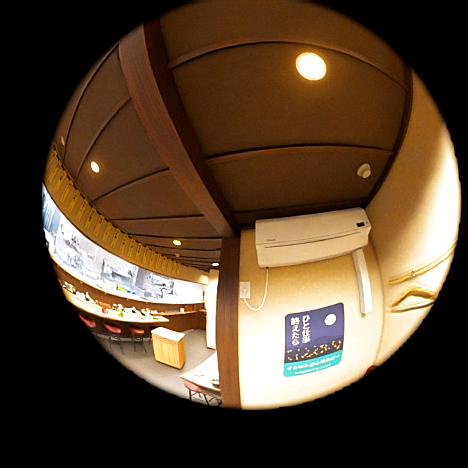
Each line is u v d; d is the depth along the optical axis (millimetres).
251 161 582
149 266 1830
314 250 663
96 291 551
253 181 682
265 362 352
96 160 427
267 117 417
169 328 1794
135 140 425
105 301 631
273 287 721
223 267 848
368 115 327
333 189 722
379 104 260
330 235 651
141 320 976
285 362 329
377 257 621
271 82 309
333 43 124
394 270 397
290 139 488
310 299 617
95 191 677
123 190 702
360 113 334
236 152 530
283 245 689
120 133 366
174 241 1501
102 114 228
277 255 691
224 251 927
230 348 447
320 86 294
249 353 419
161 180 655
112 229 1197
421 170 221
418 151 212
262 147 523
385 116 290
